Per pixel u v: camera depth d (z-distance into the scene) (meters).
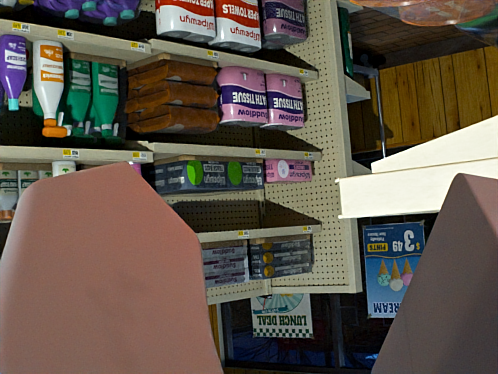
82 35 2.070
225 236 2.528
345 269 2.952
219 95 2.628
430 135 4.519
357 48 4.539
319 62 3.034
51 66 1.997
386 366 0.147
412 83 4.598
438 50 4.470
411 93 4.604
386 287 4.803
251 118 2.647
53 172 2.025
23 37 1.935
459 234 0.117
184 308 0.078
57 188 0.100
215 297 2.904
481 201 0.111
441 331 0.118
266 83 2.788
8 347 0.071
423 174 0.524
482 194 0.114
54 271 0.083
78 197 0.098
